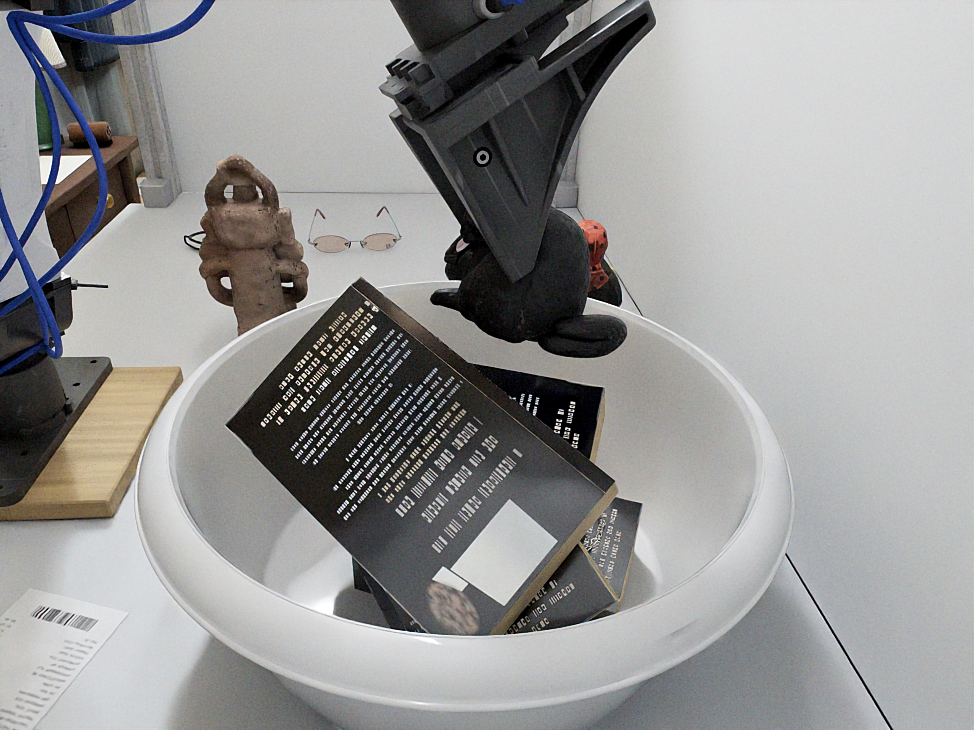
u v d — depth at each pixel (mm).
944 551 362
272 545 505
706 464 472
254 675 423
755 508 350
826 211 462
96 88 2120
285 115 1148
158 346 754
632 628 289
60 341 441
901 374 393
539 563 312
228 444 470
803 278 491
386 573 324
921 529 379
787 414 516
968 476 346
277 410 362
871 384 419
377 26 1091
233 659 432
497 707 273
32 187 470
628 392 547
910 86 381
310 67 1114
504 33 277
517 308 333
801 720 409
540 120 293
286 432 357
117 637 443
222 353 462
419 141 356
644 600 476
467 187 284
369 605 466
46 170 1530
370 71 1124
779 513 355
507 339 344
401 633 281
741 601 315
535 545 314
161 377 669
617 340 342
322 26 1085
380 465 341
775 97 525
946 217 357
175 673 423
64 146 1706
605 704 349
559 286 331
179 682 418
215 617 299
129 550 506
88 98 2117
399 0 287
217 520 441
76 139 1678
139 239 1011
